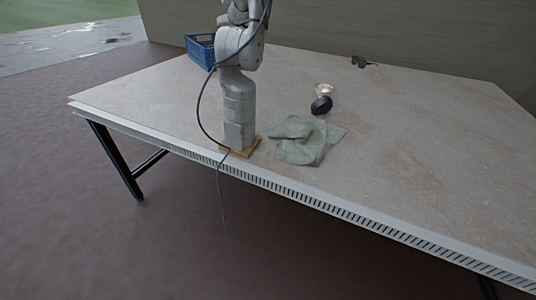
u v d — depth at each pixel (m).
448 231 0.469
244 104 0.528
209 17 3.415
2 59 3.017
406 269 1.090
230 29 0.443
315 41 1.797
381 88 1.094
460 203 0.533
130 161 1.585
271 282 1.010
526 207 0.535
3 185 1.355
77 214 1.227
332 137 0.718
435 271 1.090
